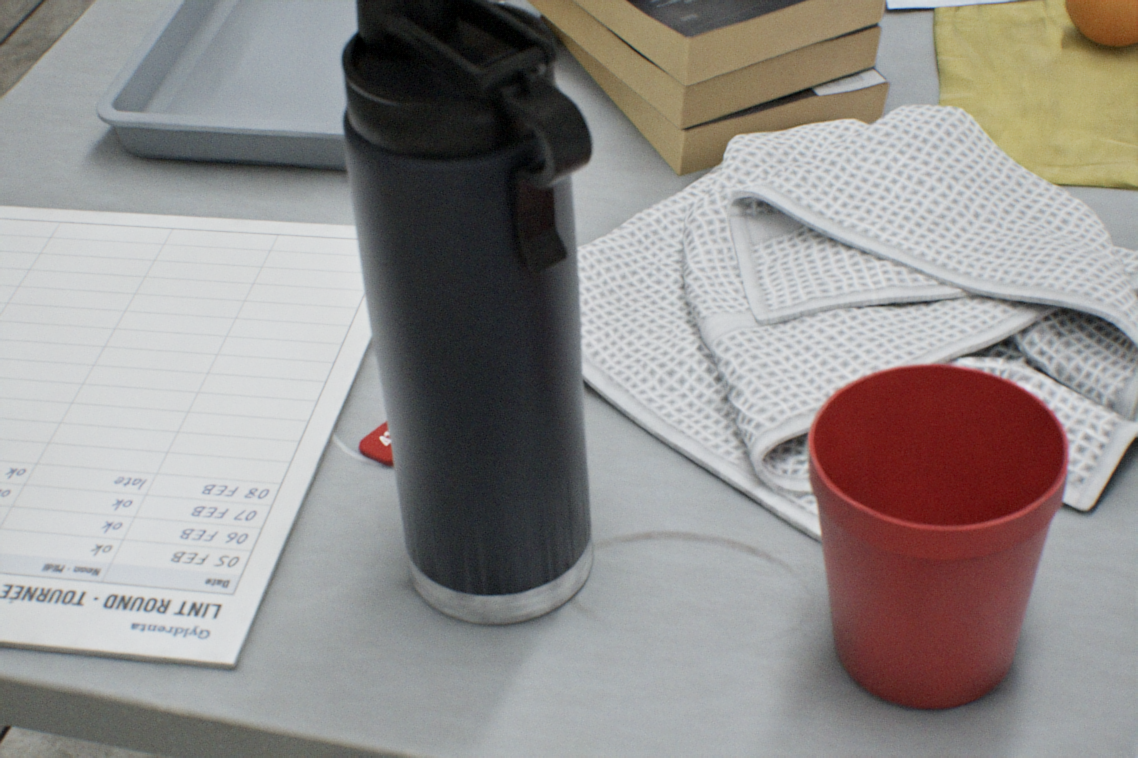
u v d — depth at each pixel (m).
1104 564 0.766
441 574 0.752
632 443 0.837
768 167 0.953
